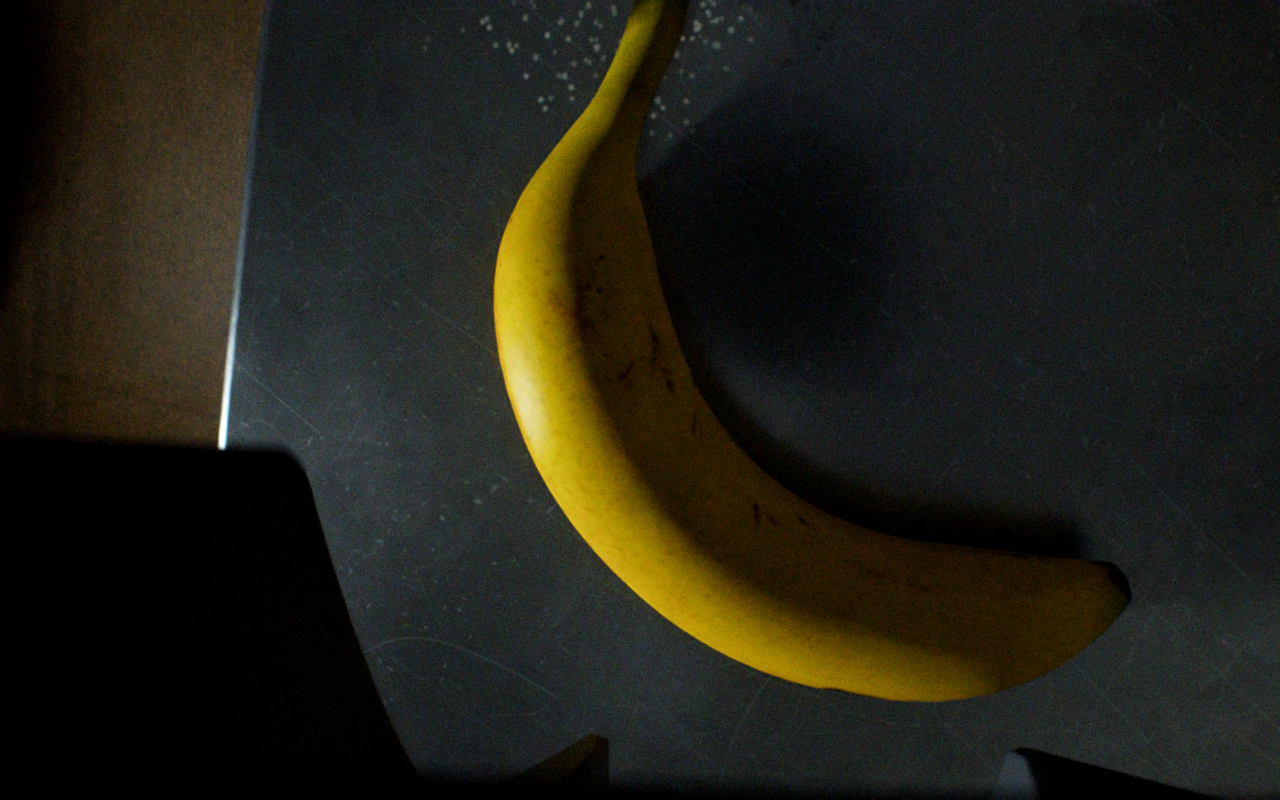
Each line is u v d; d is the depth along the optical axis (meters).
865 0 0.207
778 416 0.235
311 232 0.231
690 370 0.233
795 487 0.239
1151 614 0.241
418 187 0.226
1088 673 0.247
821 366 0.230
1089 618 0.219
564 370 0.202
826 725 0.258
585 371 0.201
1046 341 0.224
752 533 0.210
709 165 0.219
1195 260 0.216
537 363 0.203
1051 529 0.237
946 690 0.218
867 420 0.233
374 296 0.234
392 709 0.267
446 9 0.214
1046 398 0.228
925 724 0.255
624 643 0.255
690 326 0.230
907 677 0.216
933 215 0.218
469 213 0.227
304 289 0.235
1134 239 0.216
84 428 1.248
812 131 0.215
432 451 0.244
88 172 1.151
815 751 0.260
